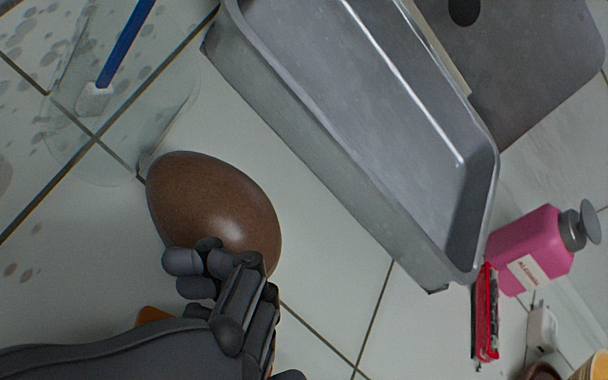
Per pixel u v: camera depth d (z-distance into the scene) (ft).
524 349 1.918
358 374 1.268
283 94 1.133
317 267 1.245
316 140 1.205
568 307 2.301
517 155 1.987
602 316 2.505
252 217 0.911
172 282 0.965
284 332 1.131
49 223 0.829
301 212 1.245
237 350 0.611
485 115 1.781
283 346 1.121
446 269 1.387
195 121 1.078
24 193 0.811
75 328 0.825
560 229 1.686
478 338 1.637
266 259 0.950
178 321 0.567
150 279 0.935
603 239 2.179
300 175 1.268
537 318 1.948
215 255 0.709
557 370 2.084
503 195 2.064
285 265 1.174
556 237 1.679
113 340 0.530
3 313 0.756
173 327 0.558
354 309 1.307
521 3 1.571
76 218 0.862
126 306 0.893
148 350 0.534
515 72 1.694
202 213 0.868
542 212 1.728
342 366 1.235
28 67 0.855
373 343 1.331
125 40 0.773
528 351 1.938
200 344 0.569
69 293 0.830
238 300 0.640
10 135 0.814
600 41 1.633
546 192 2.076
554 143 1.918
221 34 1.074
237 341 0.604
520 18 1.596
